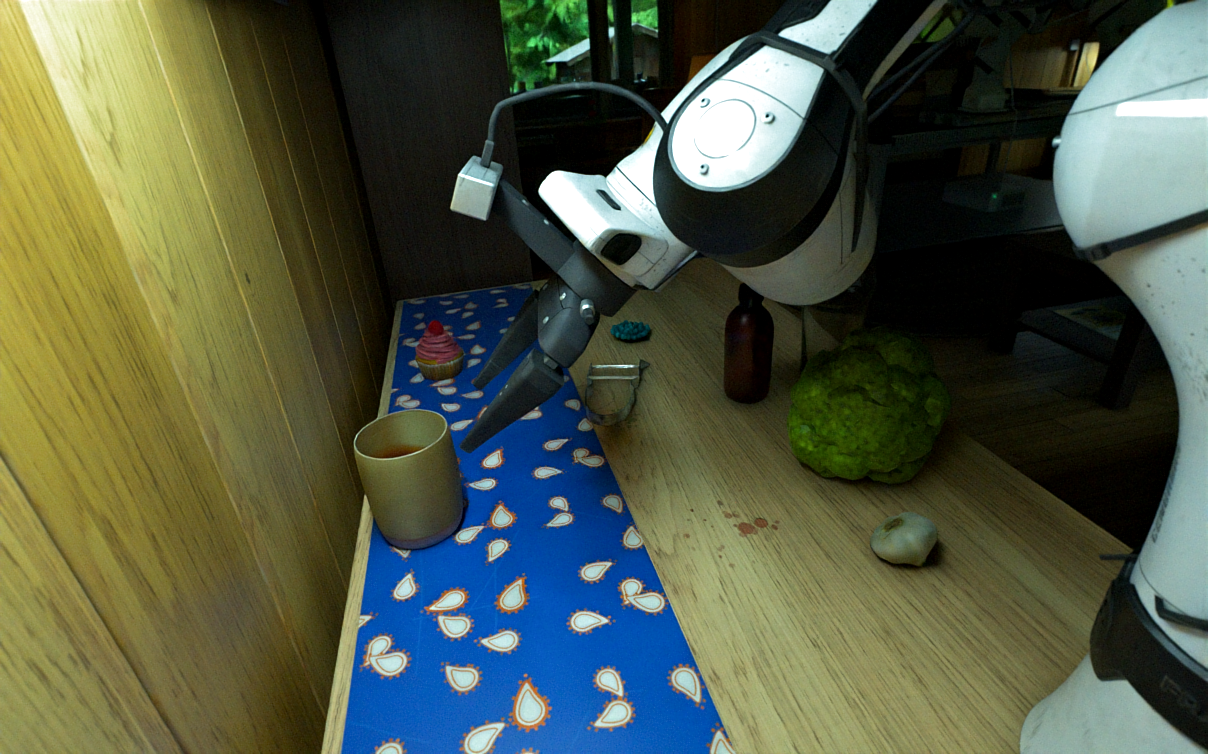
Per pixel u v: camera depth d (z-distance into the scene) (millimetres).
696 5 3852
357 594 504
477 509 587
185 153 412
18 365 234
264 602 418
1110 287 1909
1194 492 247
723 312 979
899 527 479
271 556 443
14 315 236
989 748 362
